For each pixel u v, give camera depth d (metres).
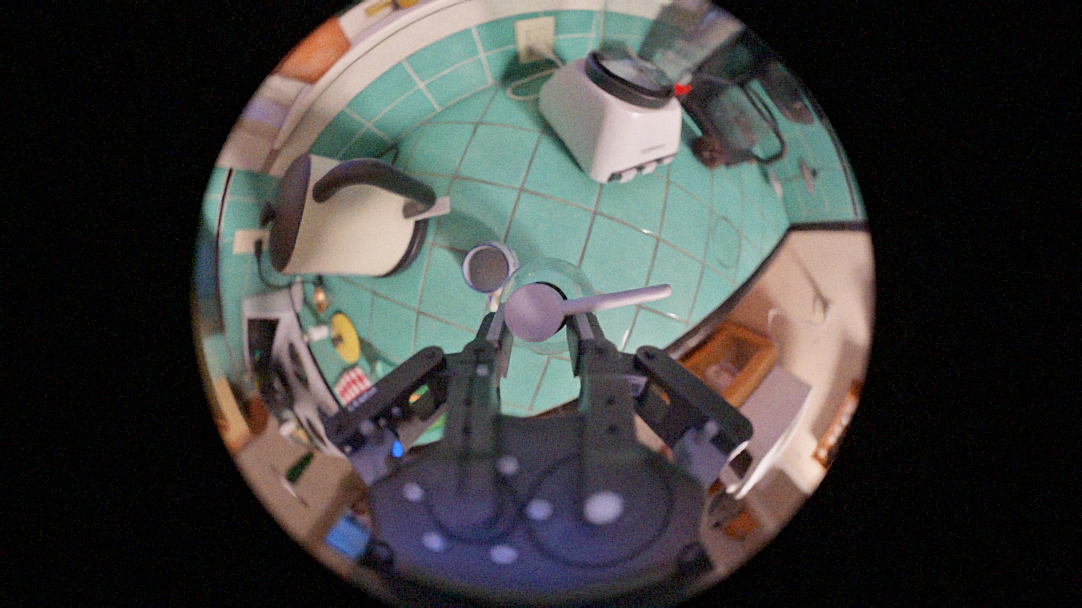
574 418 0.051
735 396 0.432
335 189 0.098
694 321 0.307
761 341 0.504
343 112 0.124
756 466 0.186
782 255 0.333
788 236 0.254
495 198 0.292
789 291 0.332
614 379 0.054
